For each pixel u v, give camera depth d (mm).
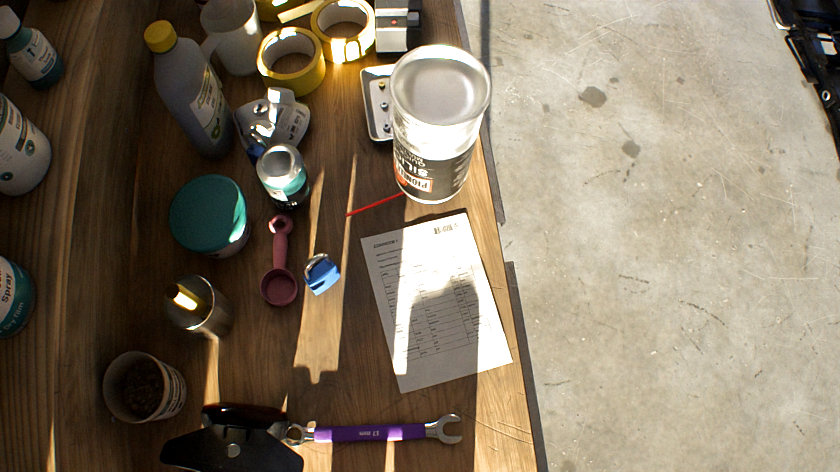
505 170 1727
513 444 641
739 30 2022
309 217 726
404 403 652
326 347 670
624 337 1564
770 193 1761
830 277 1665
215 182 668
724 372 1539
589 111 1822
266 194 735
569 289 1606
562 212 1689
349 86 799
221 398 641
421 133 529
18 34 356
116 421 582
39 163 373
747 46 1994
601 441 1459
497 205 787
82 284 552
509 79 1848
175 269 692
